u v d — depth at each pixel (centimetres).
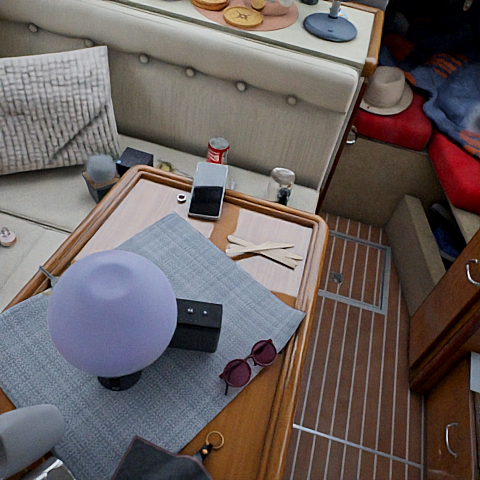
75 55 140.0
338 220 252.1
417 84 214.9
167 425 81.4
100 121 142.2
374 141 216.8
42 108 135.8
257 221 114.4
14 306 88.8
